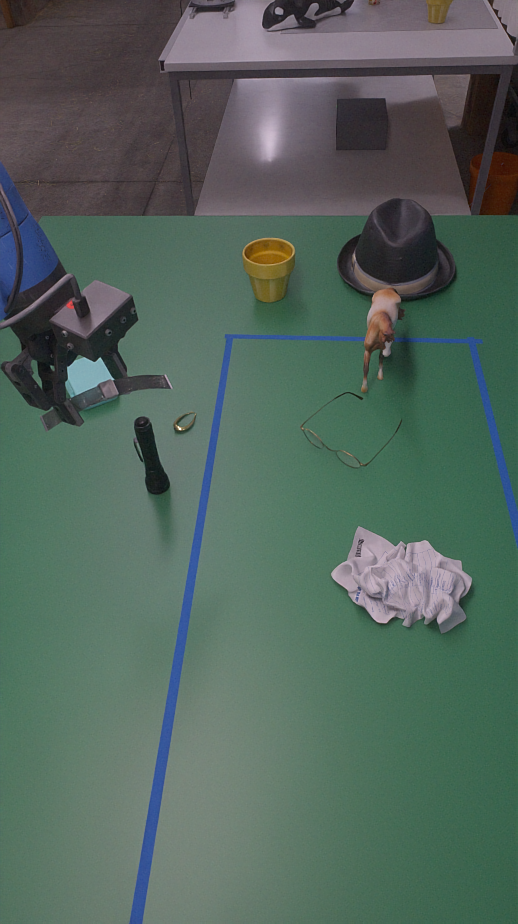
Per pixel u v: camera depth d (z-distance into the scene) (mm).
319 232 1460
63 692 769
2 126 4199
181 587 859
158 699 759
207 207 2872
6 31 5645
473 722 726
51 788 699
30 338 617
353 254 1334
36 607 848
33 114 4317
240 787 691
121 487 979
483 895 618
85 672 785
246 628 815
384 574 819
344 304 1271
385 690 755
